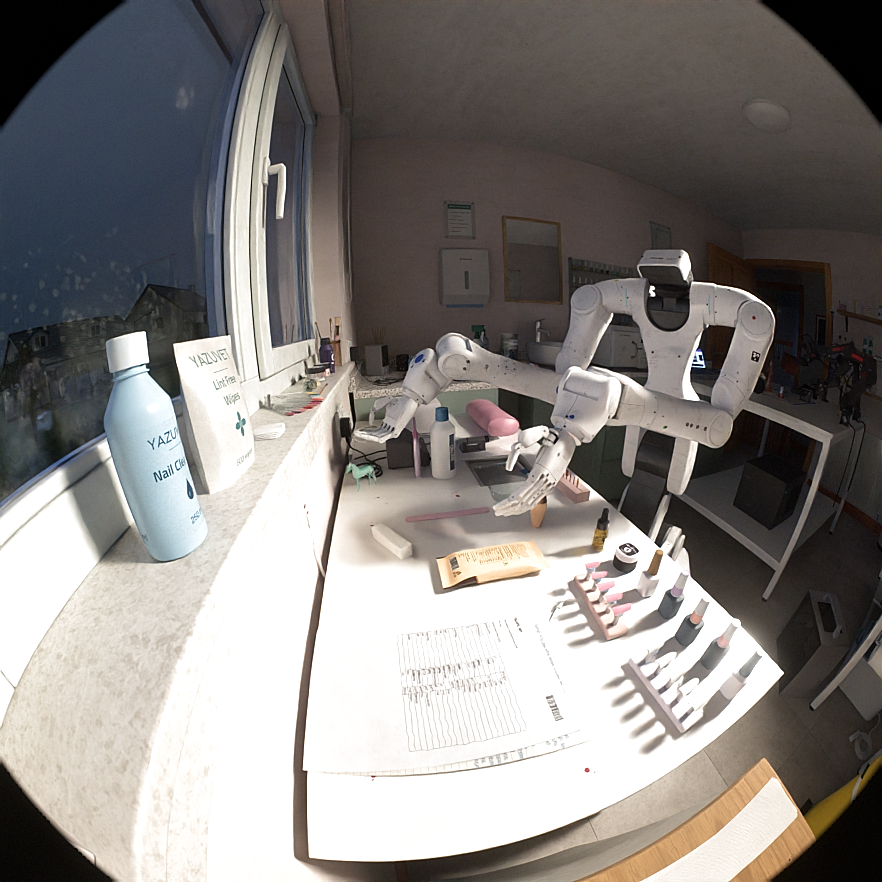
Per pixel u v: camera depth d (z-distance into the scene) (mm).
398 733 267
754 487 1307
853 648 384
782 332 3233
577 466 1900
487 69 850
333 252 1117
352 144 1491
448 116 1295
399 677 338
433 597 474
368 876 206
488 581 502
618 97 880
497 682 326
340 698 306
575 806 169
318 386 793
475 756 239
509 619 423
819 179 565
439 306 1965
